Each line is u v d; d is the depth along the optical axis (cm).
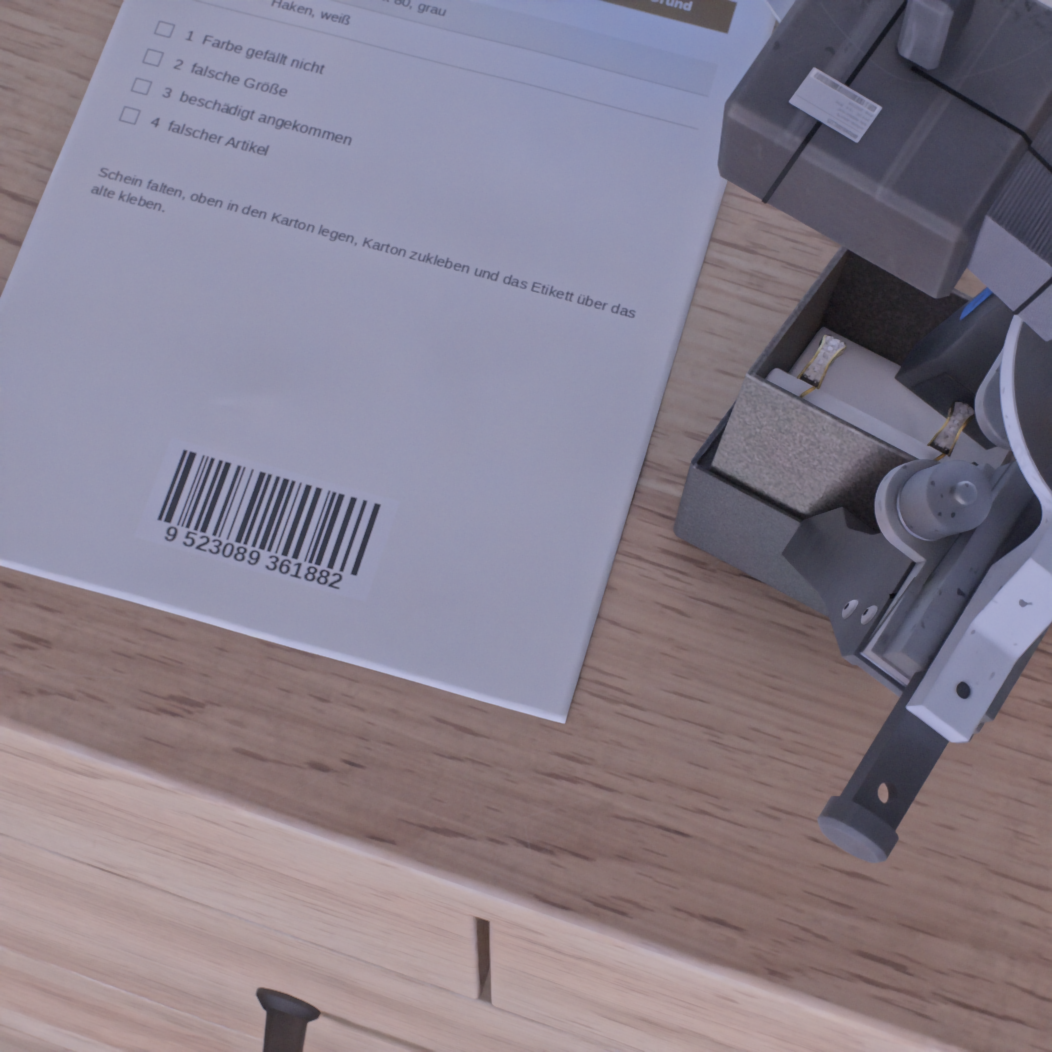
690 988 52.3
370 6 59.2
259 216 57.0
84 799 61.4
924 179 37.3
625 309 56.3
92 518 54.2
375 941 64.8
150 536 54.0
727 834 51.8
